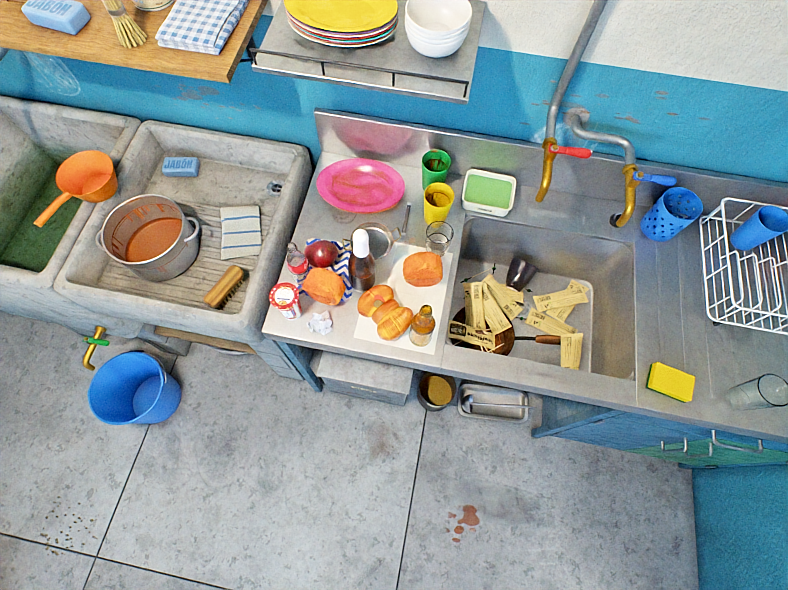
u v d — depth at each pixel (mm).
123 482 1819
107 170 1319
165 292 1311
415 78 801
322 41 811
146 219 1367
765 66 892
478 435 1900
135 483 1818
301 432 1901
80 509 1780
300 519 1770
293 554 1723
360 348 1129
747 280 1186
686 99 993
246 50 1113
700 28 852
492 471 1844
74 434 1892
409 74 762
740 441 1240
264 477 1830
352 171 1334
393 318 1108
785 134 1022
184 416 1924
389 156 1331
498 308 1379
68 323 1589
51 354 2028
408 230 1266
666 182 967
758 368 1114
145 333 1728
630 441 1557
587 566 1713
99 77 1308
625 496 1810
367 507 1789
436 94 786
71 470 1836
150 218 1372
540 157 1211
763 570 1425
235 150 1427
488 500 1801
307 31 807
